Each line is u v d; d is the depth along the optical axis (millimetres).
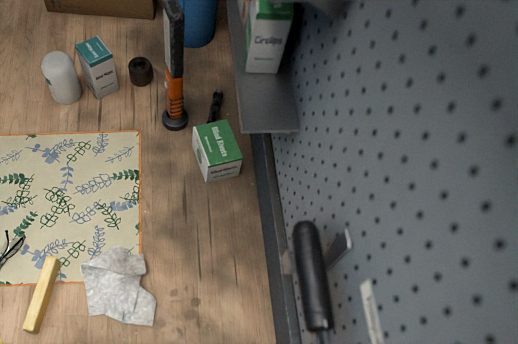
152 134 853
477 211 220
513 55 195
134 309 709
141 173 818
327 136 422
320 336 388
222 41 950
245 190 805
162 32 959
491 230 211
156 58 930
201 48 942
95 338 698
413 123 274
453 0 234
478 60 216
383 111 311
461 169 231
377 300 331
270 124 512
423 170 265
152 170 821
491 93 209
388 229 310
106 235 767
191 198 798
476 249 221
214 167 763
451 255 241
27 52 934
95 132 853
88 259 749
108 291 698
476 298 223
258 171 784
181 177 815
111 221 777
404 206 288
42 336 699
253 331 704
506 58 199
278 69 545
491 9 207
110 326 706
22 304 719
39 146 840
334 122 403
